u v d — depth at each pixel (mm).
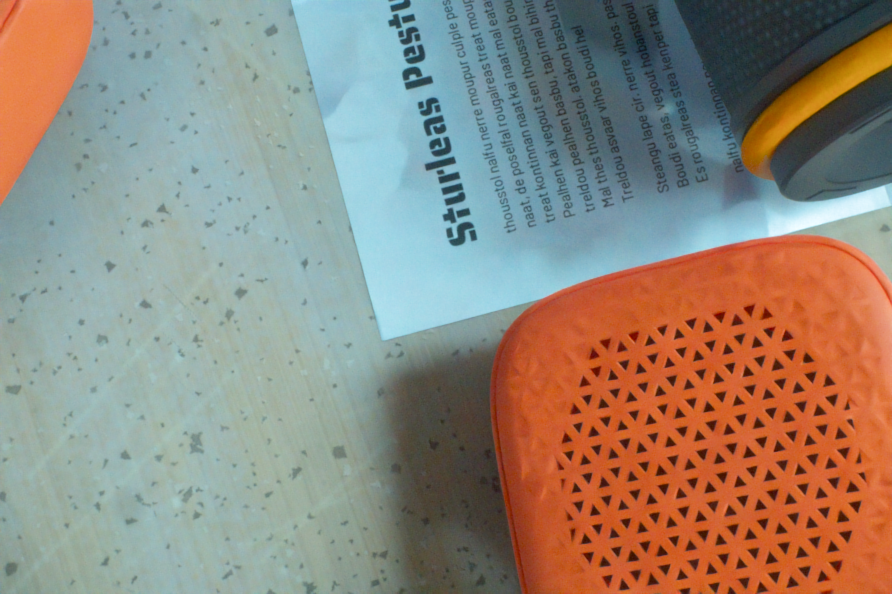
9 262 400
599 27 408
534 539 351
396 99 406
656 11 409
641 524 350
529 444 352
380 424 390
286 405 391
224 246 399
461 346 393
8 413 392
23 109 360
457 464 388
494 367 361
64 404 392
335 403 391
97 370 394
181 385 393
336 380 392
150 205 402
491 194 400
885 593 324
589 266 396
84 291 398
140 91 408
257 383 392
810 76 327
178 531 386
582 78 406
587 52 407
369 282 397
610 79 406
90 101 407
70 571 384
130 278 398
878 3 317
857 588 326
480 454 388
